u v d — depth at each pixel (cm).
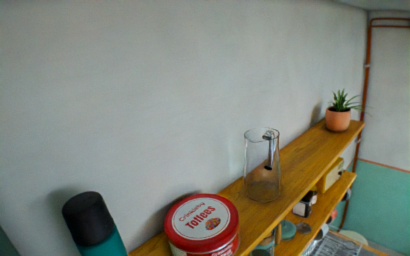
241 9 63.9
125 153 50.4
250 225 59.6
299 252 84.1
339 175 120.0
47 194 41.2
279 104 89.1
